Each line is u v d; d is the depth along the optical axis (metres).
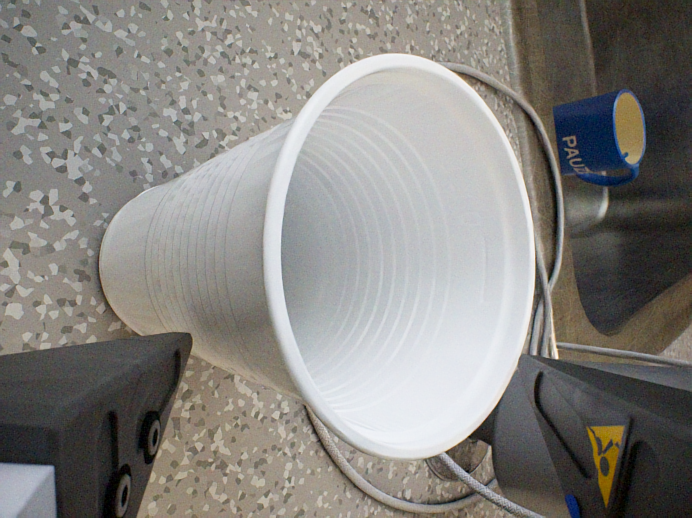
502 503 0.195
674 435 0.066
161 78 0.176
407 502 0.240
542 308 0.313
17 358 0.078
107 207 0.164
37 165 0.152
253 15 0.199
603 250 0.604
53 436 0.054
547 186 0.324
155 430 0.088
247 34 0.197
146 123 0.172
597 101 0.588
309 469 0.209
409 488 0.244
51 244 0.154
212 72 0.187
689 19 0.664
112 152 0.165
